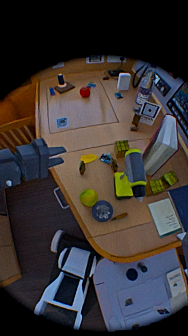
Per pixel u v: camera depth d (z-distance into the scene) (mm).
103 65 769
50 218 1239
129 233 489
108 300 731
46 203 1280
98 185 540
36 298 1010
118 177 490
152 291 757
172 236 493
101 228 489
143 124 655
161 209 514
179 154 612
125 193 481
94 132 621
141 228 497
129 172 343
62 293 463
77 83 742
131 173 337
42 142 270
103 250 466
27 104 1632
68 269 530
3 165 225
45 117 639
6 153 233
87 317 989
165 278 785
